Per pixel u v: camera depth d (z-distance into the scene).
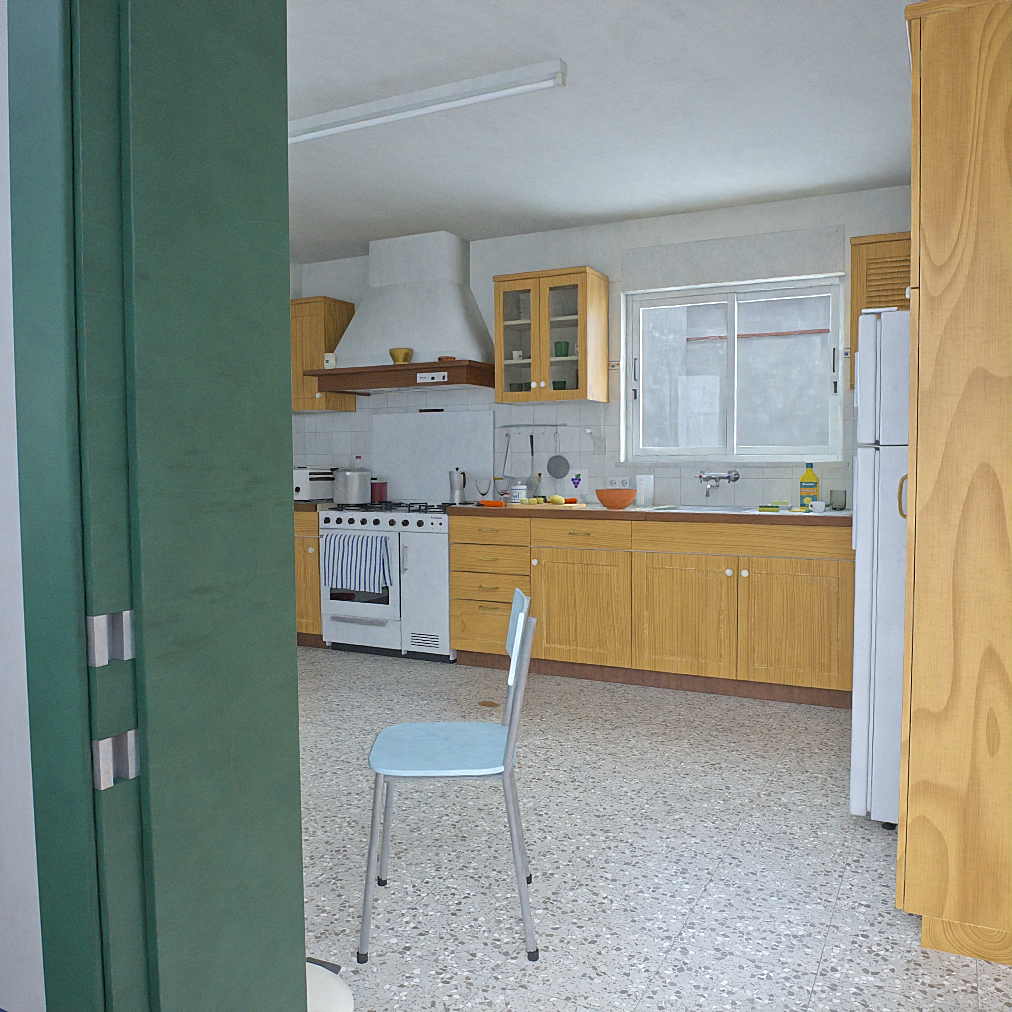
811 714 3.931
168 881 0.812
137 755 0.793
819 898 2.281
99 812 0.762
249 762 0.906
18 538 0.792
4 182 0.775
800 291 4.621
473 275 5.359
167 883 0.811
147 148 0.773
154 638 0.794
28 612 0.772
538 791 3.051
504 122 3.445
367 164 3.929
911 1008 1.808
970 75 1.892
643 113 3.358
